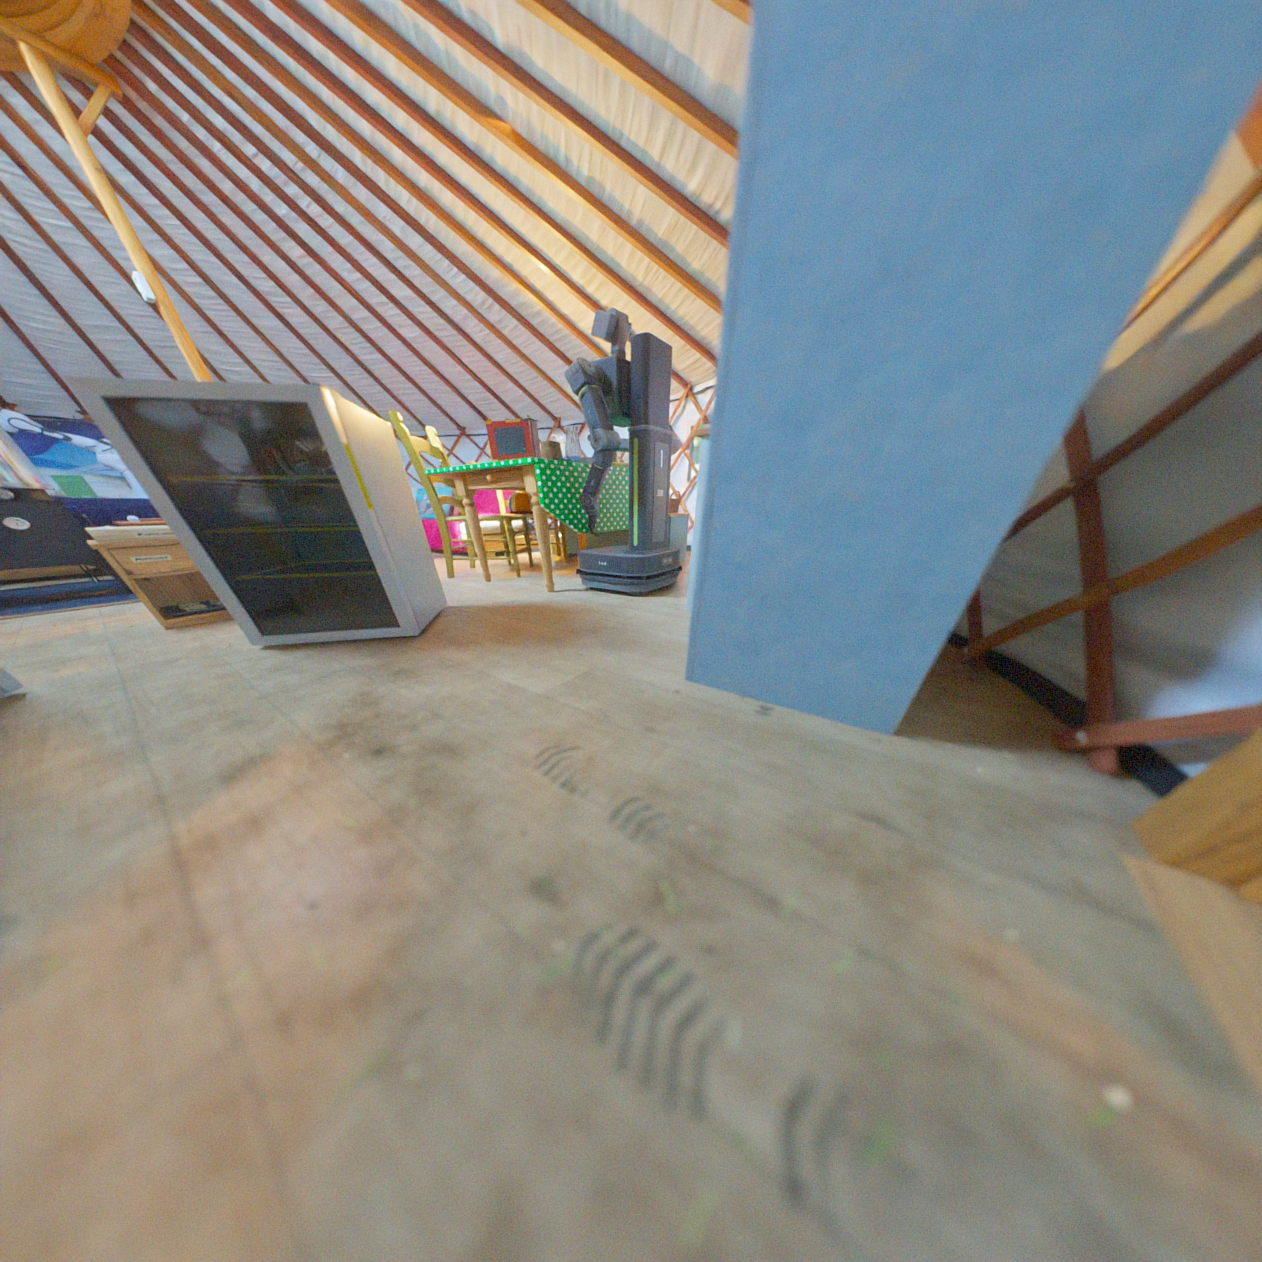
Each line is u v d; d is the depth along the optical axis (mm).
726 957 350
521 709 784
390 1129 256
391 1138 252
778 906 394
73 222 2039
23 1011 319
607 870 436
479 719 749
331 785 575
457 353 3012
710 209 1438
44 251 2163
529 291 2226
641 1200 229
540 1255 212
